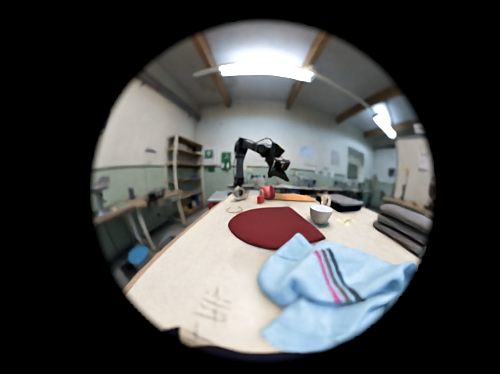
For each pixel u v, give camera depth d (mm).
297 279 66
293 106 1947
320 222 224
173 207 1516
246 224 219
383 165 1915
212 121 1958
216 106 1857
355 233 168
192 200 2050
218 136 2066
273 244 156
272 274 94
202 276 82
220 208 329
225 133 2061
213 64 575
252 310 52
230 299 61
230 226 209
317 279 65
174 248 112
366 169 2393
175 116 1142
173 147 1255
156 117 720
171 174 1437
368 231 160
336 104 1440
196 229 184
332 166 2340
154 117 679
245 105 1908
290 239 169
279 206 385
